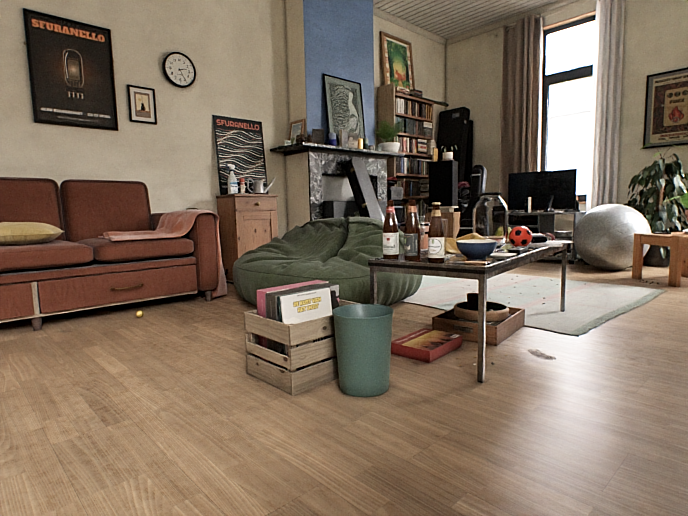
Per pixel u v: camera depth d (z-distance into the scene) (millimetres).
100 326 2302
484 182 4713
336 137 4289
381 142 5149
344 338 1348
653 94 4371
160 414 1273
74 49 3017
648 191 3919
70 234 2866
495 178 5684
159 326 2274
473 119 5831
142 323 2345
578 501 858
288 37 4189
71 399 1391
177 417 1251
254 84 4015
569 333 1968
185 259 2713
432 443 1082
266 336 1459
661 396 1316
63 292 2272
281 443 1098
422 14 5173
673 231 3942
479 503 859
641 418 1184
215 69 3744
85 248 2314
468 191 5378
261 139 4083
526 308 2468
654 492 880
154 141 3436
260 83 4057
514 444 1069
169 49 3467
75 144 3067
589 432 1118
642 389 1369
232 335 2077
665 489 888
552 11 4991
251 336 1552
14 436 1164
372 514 835
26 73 2850
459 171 5665
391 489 908
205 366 1664
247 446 1088
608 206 3760
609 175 4587
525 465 982
